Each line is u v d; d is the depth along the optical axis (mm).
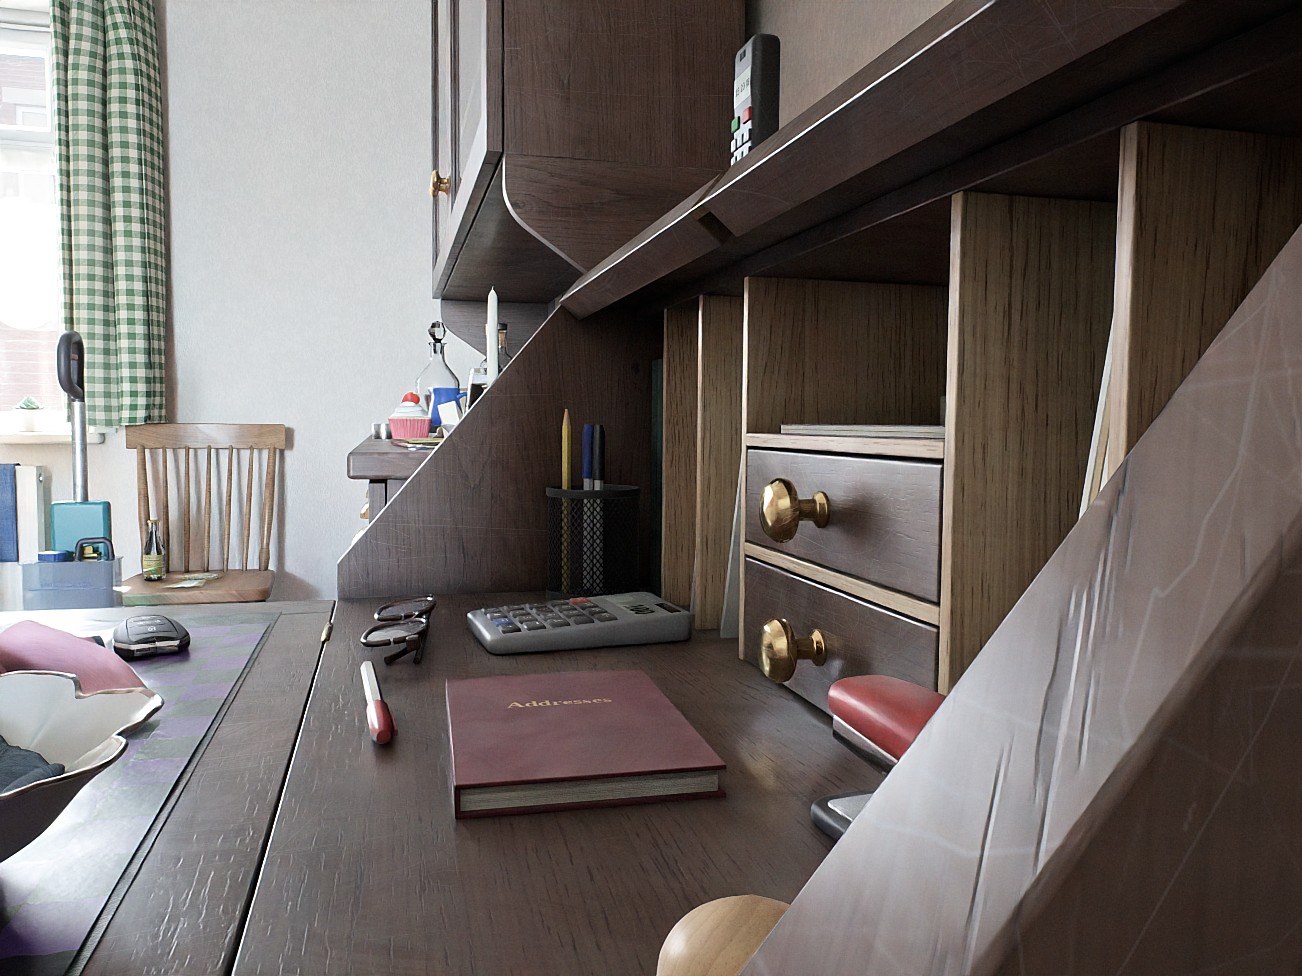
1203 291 308
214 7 2892
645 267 623
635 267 637
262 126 2947
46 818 293
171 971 273
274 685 567
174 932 294
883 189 440
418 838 361
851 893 72
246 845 354
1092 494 338
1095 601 73
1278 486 66
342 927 297
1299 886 64
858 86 329
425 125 3069
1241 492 69
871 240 499
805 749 464
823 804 376
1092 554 77
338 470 3066
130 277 2703
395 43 3031
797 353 633
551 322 879
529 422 879
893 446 444
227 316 2954
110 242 2736
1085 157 341
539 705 484
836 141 351
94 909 304
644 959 281
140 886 322
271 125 2953
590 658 639
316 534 3061
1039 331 403
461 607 809
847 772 434
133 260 2704
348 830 368
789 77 1093
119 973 272
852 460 483
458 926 299
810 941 72
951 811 70
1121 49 275
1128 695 64
